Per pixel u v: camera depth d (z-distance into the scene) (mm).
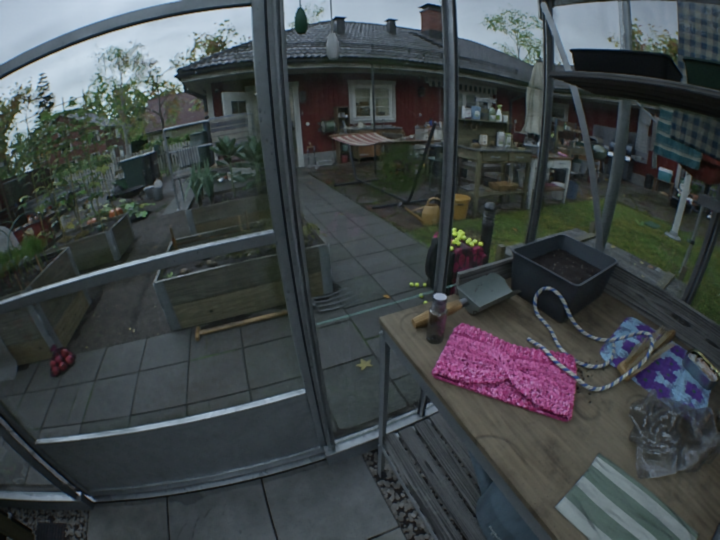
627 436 317
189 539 747
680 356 418
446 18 528
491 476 359
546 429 370
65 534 585
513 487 308
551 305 591
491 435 380
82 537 609
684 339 445
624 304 612
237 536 792
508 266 741
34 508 609
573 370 439
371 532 828
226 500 917
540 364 466
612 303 622
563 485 286
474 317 629
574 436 347
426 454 828
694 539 128
